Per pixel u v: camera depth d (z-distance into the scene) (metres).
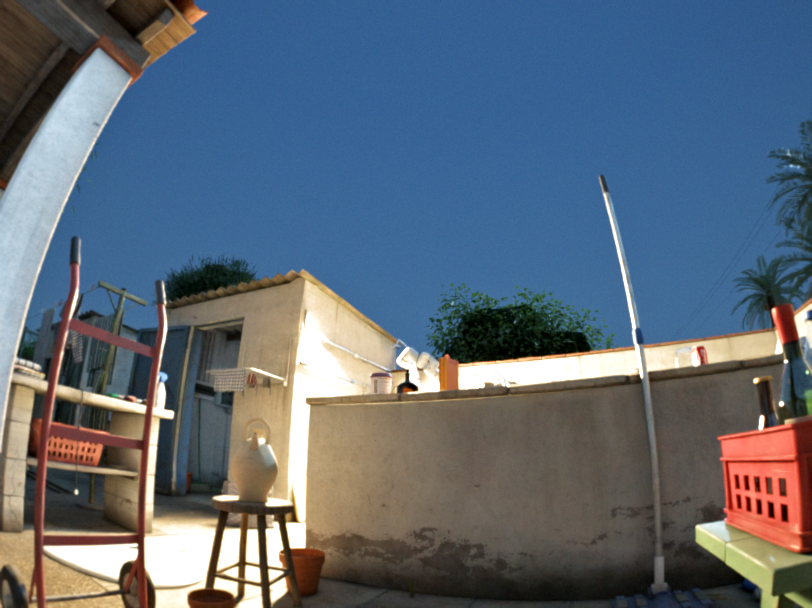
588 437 1.492
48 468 3.442
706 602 0.952
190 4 1.477
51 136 1.082
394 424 1.782
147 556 1.411
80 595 0.692
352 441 1.822
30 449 1.500
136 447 0.930
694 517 1.244
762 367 1.320
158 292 1.151
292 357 3.602
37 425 1.475
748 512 0.444
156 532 1.964
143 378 4.159
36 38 1.305
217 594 0.978
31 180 1.020
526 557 1.410
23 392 1.352
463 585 1.446
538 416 1.587
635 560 1.268
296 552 1.533
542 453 1.533
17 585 0.505
